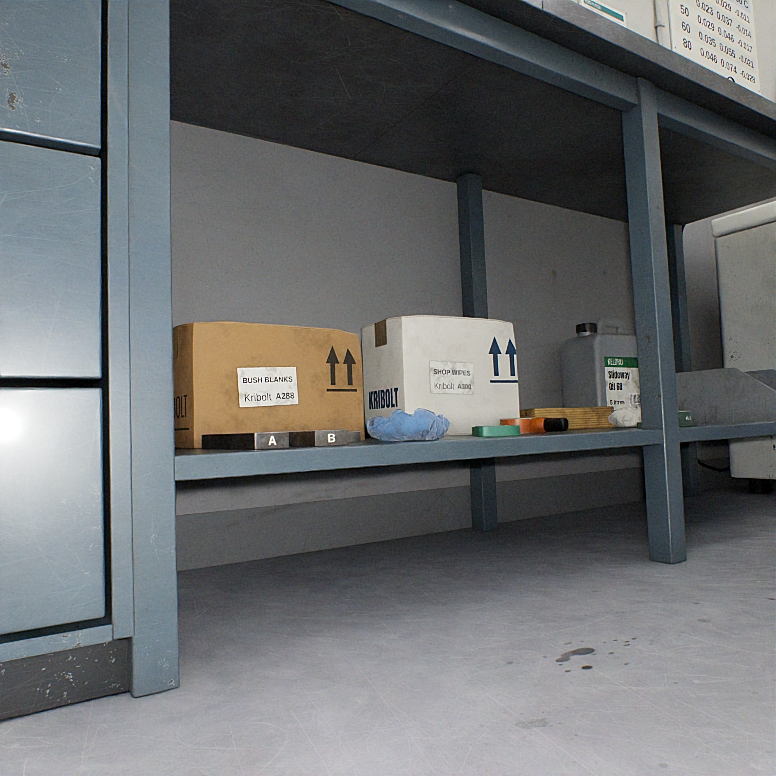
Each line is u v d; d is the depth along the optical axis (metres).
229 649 0.708
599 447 0.957
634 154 1.092
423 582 0.983
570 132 1.290
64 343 0.563
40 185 0.561
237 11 0.877
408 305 1.446
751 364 1.867
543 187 1.592
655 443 1.033
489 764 0.447
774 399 1.392
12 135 0.557
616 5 1.965
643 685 0.569
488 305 1.578
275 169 1.290
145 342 0.609
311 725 0.518
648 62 1.041
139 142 0.619
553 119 1.232
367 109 1.168
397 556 1.189
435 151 1.359
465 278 1.484
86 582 0.559
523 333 1.637
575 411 1.426
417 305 1.460
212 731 0.512
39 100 0.565
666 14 2.116
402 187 1.461
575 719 0.510
